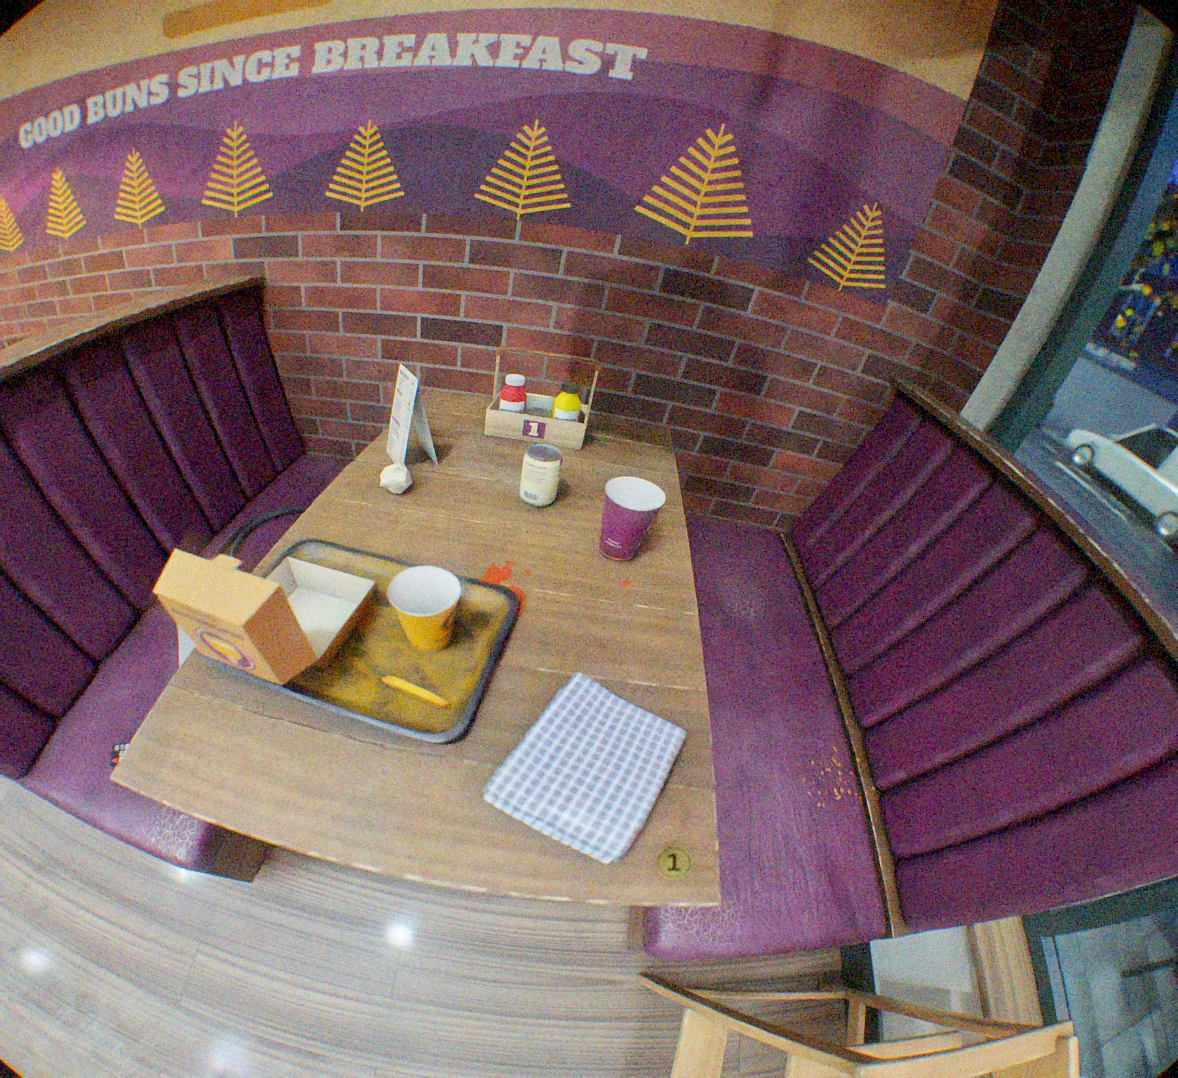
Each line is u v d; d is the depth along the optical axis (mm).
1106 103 342
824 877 614
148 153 642
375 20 500
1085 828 362
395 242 902
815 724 874
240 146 683
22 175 565
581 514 838
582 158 758
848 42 491
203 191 752
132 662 681
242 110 615
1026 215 657
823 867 629
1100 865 315
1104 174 453
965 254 784
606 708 475
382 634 559
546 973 729
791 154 704
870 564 1015
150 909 601
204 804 342
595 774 404
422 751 452
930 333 947
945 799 599
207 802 345
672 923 543
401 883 838
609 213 846
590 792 389
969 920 441
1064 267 631
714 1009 498
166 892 647
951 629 734
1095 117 383
